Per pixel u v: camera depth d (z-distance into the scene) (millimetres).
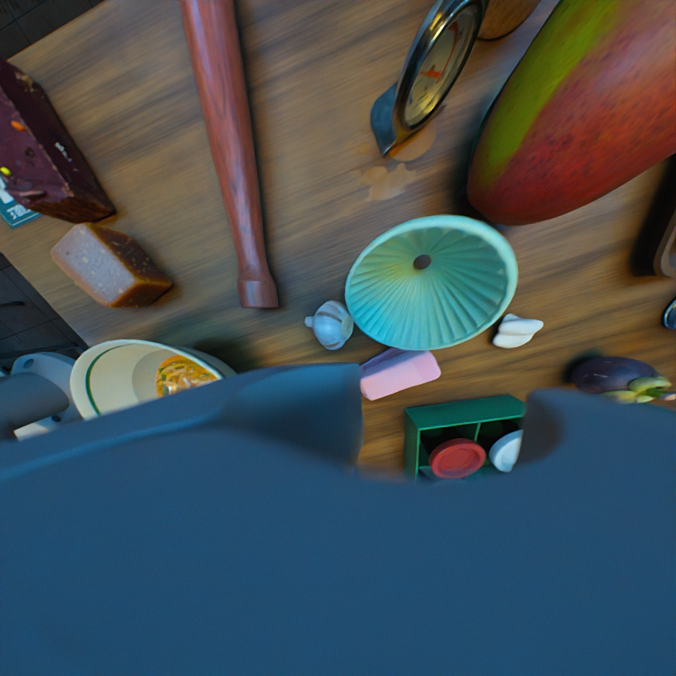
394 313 169
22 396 170
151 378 182
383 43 115
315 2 109
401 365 161
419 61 88
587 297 185
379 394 185
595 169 82
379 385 178
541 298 184
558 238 162
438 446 192
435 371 156
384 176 142
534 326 175
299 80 121
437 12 77
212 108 104
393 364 165
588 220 157
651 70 61
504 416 199
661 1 56
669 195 148
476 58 119
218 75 99
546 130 81
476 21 85
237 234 131
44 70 117
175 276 170
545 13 111
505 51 118
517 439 180
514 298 184
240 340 197
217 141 109
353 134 133
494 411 208
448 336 136
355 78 121
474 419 202
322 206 150
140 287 147
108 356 139
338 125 131
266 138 133
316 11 110
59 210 132
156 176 140
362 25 112
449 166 141
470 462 201
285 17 111
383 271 141
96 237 128
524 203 104
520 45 117
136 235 156
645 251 168
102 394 156
